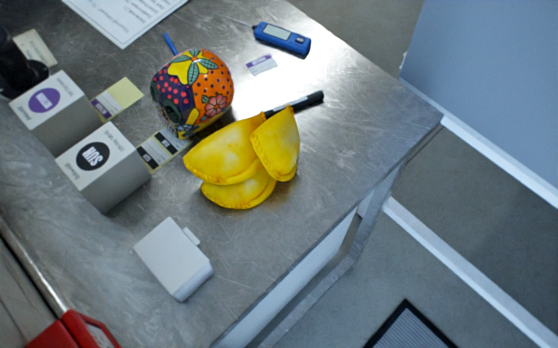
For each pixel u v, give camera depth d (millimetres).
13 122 735
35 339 401
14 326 425
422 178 1672
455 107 856
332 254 1378
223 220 648
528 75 691
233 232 639
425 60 837
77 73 783
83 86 769
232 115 736
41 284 567
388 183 879
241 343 1207
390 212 1388
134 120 734
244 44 810
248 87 763
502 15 660
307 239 632
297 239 632
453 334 1408
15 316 445
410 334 1404
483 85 771
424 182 1664
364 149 701
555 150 743
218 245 630
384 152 698
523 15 635
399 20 2062
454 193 1641
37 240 637
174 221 648
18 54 669
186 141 711
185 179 681
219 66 651
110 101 751
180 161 696
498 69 726
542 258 1520
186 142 710
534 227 1574
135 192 671
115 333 576
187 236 580
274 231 639
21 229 646
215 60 652
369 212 1035
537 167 797
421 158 1713
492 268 1507
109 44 815
